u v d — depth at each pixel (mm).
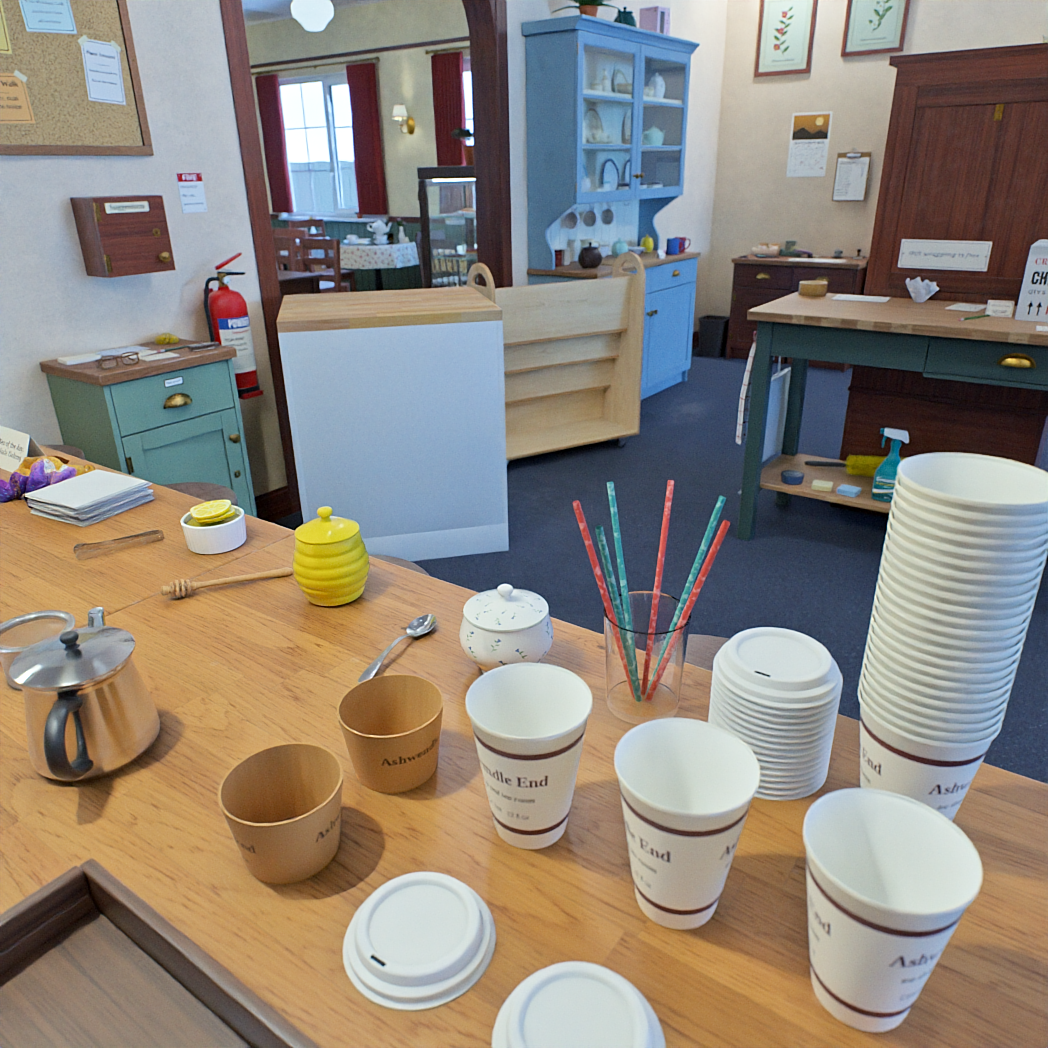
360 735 622
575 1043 448
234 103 2952
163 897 560
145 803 645
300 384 2787
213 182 2962
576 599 2835
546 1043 448
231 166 3006
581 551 3190
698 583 669
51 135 2489
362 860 587
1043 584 2874
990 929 525
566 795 580
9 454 1386
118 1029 466
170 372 2604
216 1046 456
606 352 4284
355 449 2918
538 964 508
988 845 590
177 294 2944
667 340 5276
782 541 3241
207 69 2851
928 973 443
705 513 3516
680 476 3941
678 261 5139
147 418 2575
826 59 5630
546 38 4099
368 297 3173
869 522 3397
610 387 4465
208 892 564
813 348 2859
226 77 2914
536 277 4605
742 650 649
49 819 631
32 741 659
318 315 2792
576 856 587
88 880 533
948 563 478
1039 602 2758
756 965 505
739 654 643
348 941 516
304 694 776
